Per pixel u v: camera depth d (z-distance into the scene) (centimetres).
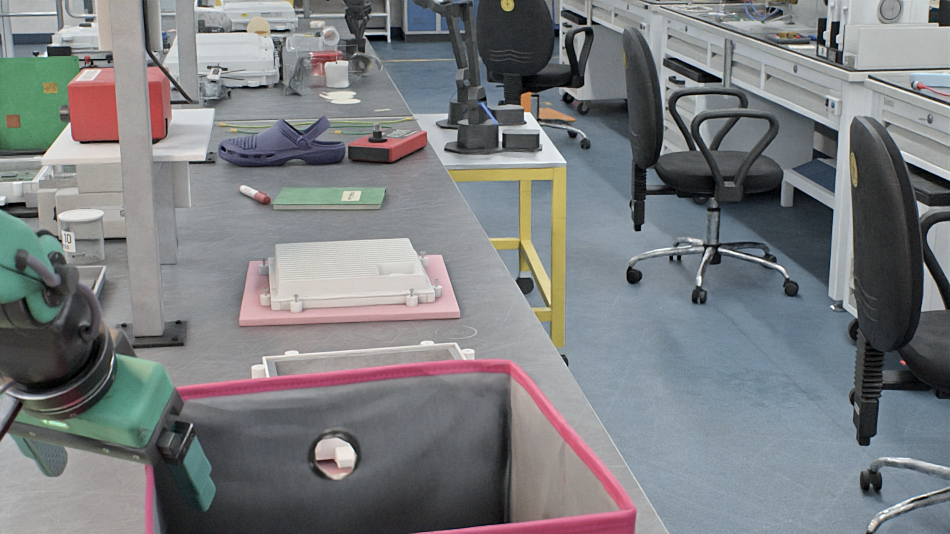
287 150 316.0
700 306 502.5
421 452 106.3
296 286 208.5
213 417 101.2
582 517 80.0
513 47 757.8
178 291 221.7
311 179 302.6
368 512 106.3
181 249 246.4
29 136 331.1
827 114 493.3
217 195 287.7
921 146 422.4
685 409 406.0
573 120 876.3
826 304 504.7
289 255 221.9
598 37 883.7
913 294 290.3
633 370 437.9
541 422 98.8
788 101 530.8
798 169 646.9
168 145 202.6
